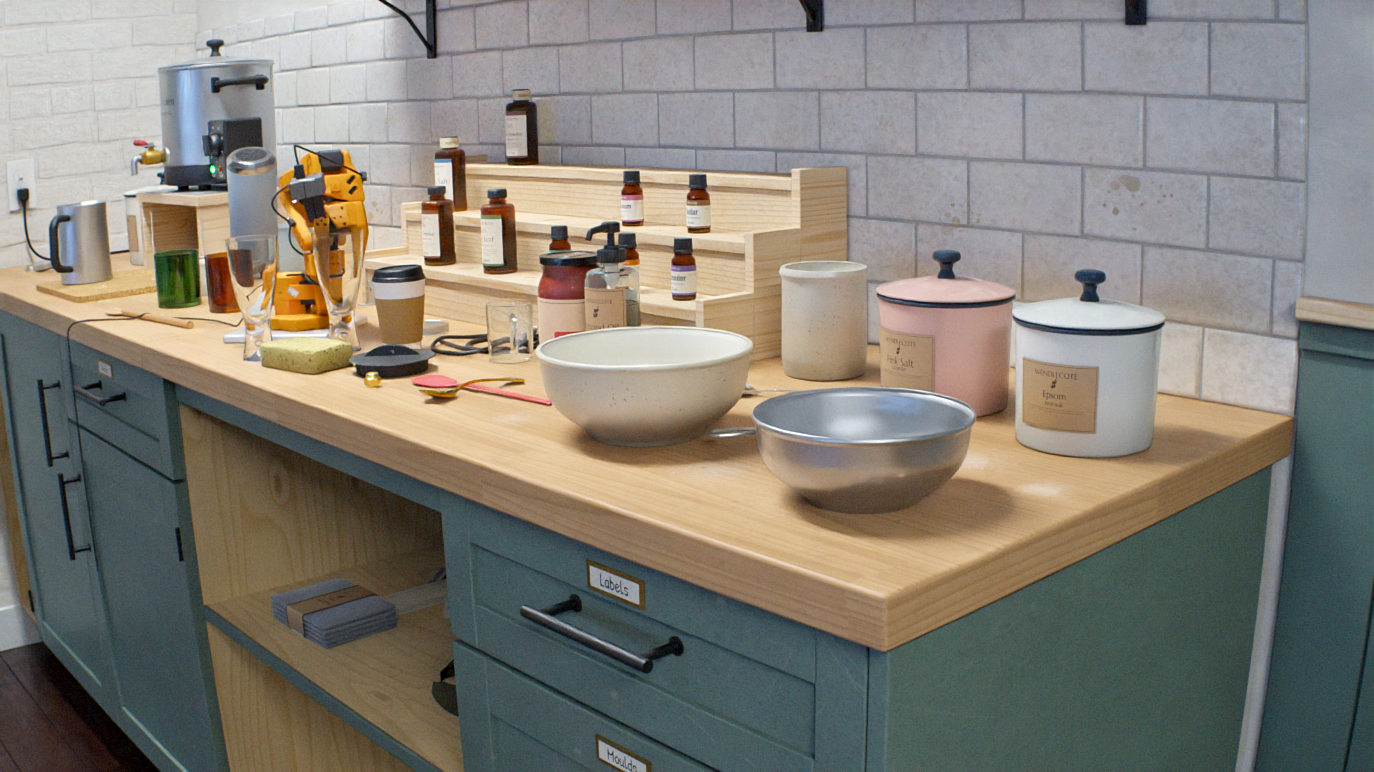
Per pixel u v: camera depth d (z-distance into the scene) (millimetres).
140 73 2972
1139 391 1129
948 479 1003
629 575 1065
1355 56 1146
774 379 1472
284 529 1965
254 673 1961
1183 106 1289
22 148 2804
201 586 1883
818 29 1620
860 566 896
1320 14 1164
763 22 1695
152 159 2382
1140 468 1102
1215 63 1252
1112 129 1355
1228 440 1181
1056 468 1110
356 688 1623
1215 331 1307
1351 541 1223
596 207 1872
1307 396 1239
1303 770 1292
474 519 1226
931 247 1561
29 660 2878
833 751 926
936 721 924
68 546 2225
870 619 854
